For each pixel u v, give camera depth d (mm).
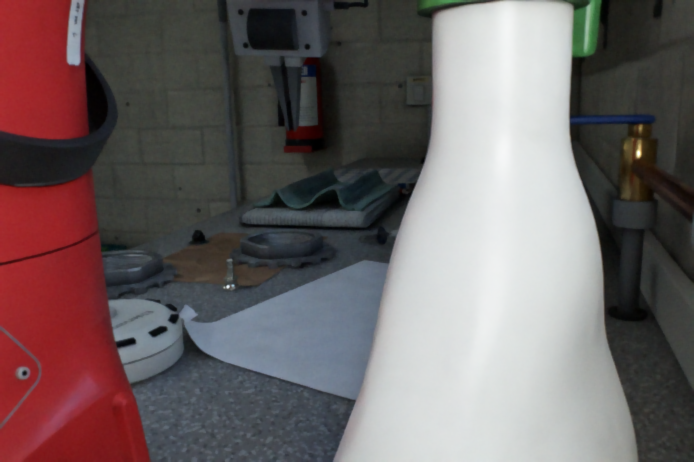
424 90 1871
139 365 435
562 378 115
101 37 2156
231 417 386
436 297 113
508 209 113
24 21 199
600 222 921
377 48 1896
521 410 108
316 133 1889
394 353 115
